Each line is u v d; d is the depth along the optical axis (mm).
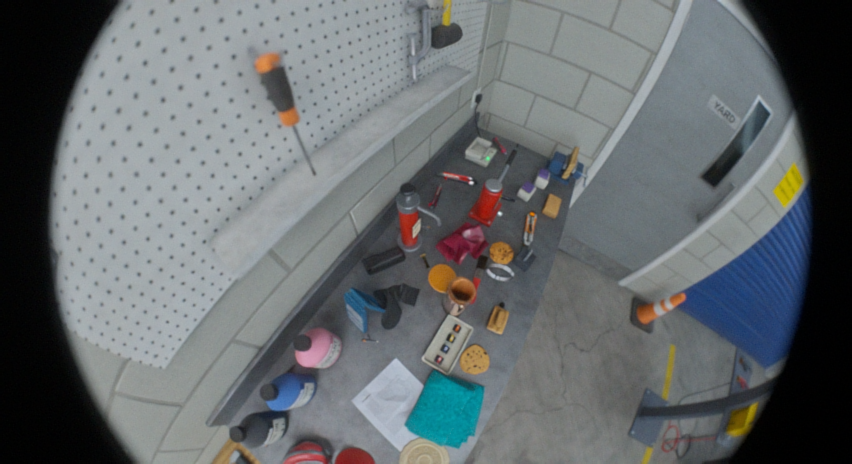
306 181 381
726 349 1330
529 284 815
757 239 760
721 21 369
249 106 275
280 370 602
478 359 659
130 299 192
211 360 397
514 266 852
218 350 412
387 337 692
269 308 534
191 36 157
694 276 1262
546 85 1126
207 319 365
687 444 900
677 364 1346
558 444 1121
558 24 876
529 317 747
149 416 225
